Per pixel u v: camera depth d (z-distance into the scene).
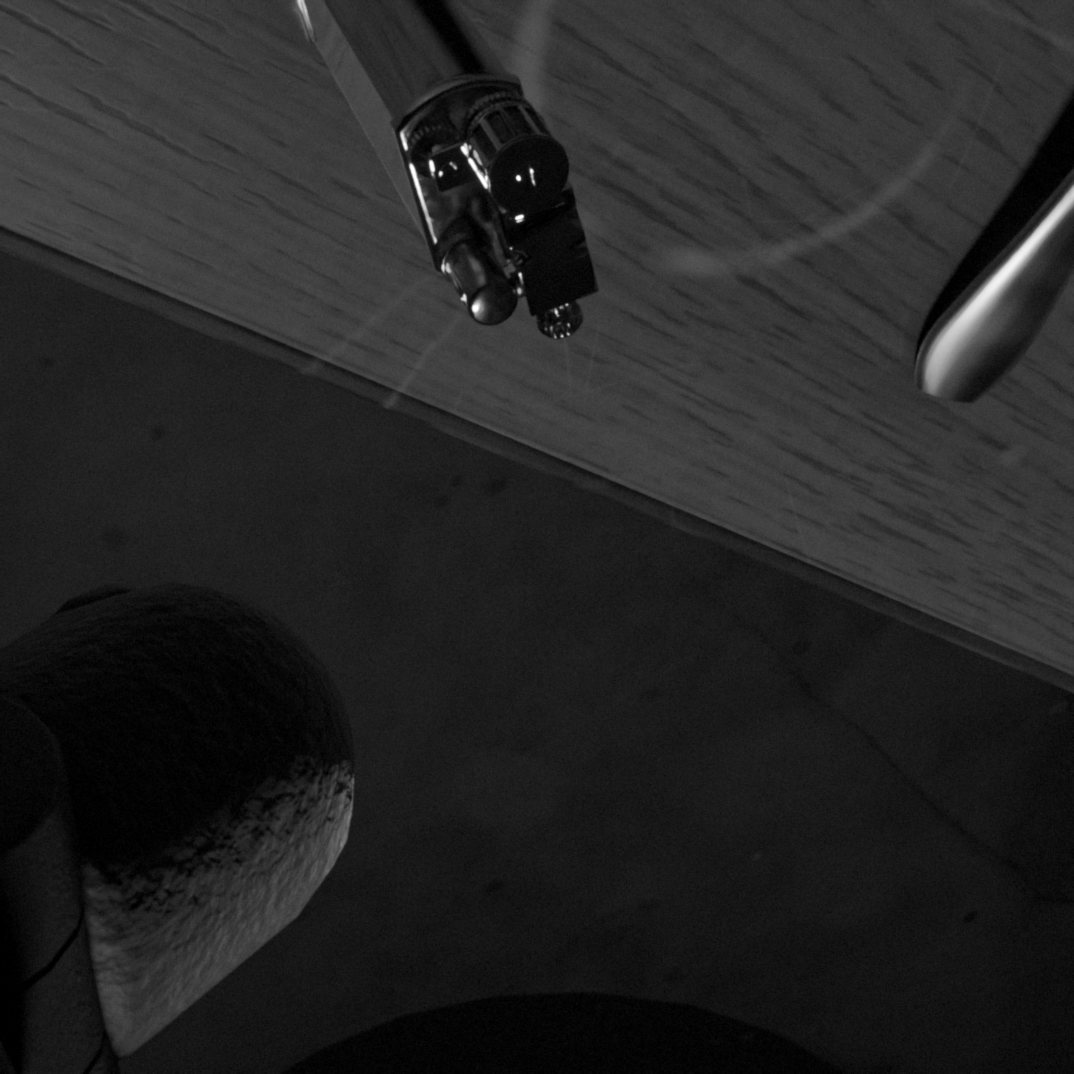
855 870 1.651
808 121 0.351
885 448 0.395
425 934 1.545
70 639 0.134
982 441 0.402
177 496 1.272
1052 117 0.365
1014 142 0.366
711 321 0.367
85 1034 0.122
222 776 0.130
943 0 0.345
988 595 0.425
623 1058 0.073
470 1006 0.076
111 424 1.230
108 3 0.303
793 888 1.640
